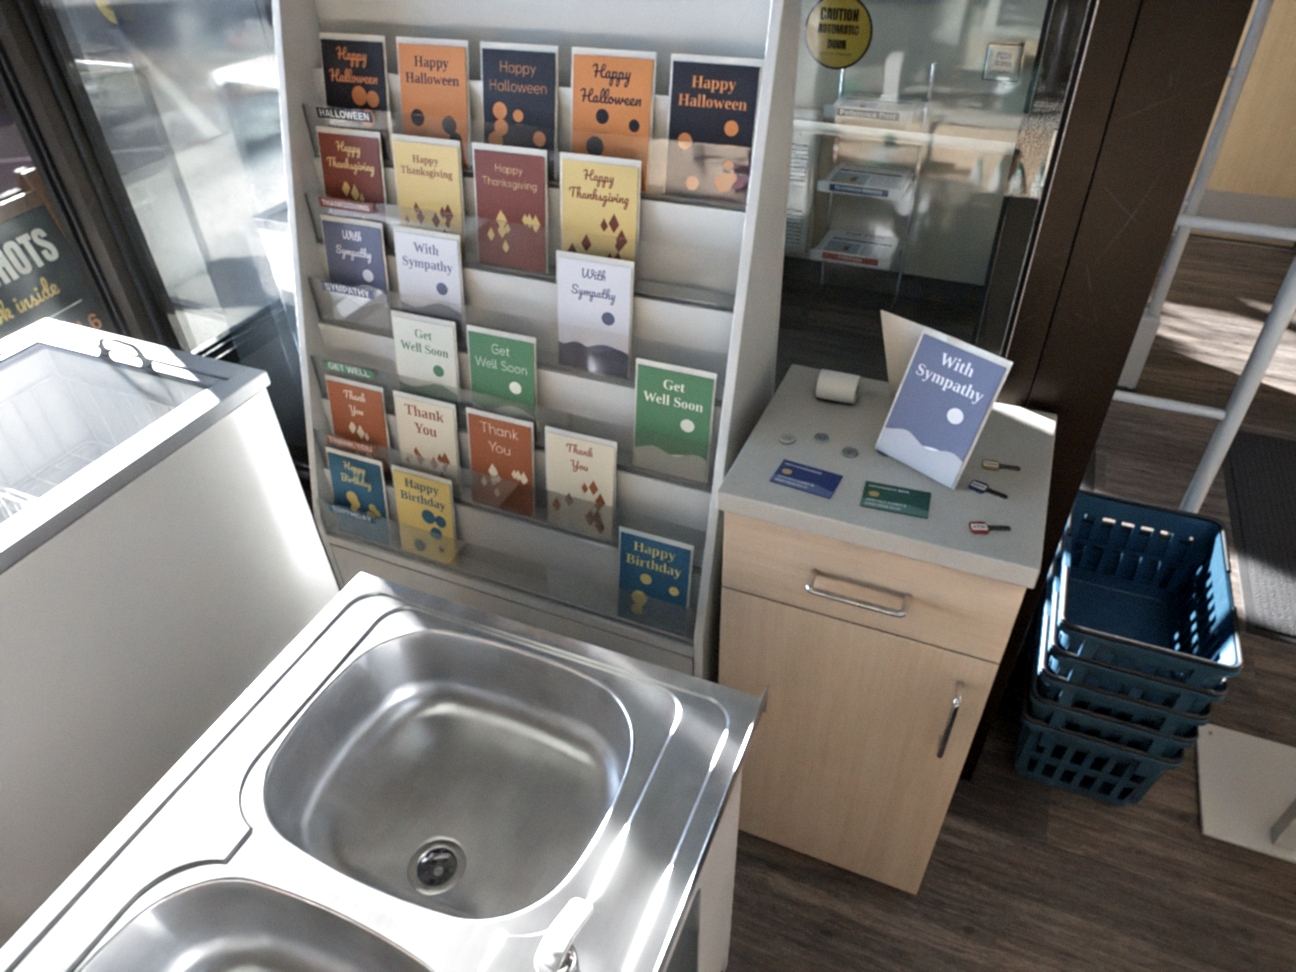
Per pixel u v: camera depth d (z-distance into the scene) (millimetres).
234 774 985
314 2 1326
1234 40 926
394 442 1538
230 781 978
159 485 1432
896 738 1309
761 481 1145
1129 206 1066
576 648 1120
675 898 858
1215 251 3946
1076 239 1114
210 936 930
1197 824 1739
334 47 1315
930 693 1221
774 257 1232
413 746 1158
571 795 1095
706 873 1063
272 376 2188
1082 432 1268
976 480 1131
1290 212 3868
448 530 1524
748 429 1327
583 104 1196
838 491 1124
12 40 1681
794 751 1434
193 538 1525
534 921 847
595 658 1106
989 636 1114
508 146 1245
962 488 1122
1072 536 1863
